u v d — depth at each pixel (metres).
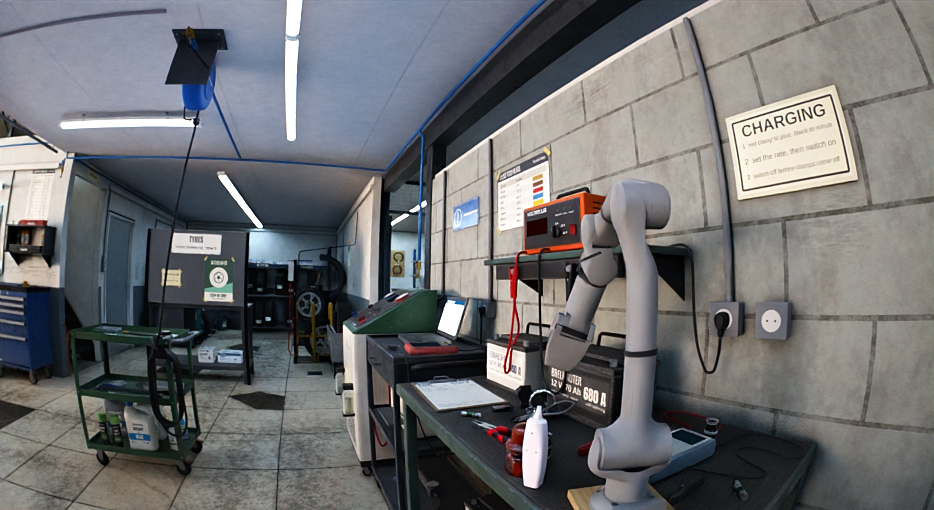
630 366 0.456
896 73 0.331
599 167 1.226
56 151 2.068
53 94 1.299
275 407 2.946
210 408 2.593
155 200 4.823
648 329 0.448
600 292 0.717
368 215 4.515
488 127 2.970
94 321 3.023
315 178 4.364
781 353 0.627
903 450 0.297
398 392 1.227
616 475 0.429
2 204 1.756
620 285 1.127
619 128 1.134
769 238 0.678
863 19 0.365
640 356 0.447
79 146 2.221
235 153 3.233
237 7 1.260
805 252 0.591
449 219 2.457
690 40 0.817
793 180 0.606
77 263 2.952
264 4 1.291
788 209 0.631
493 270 1.891
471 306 2.104
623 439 0.437
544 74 2.098
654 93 0.988
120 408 1.452
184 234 3.269
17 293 1.638
